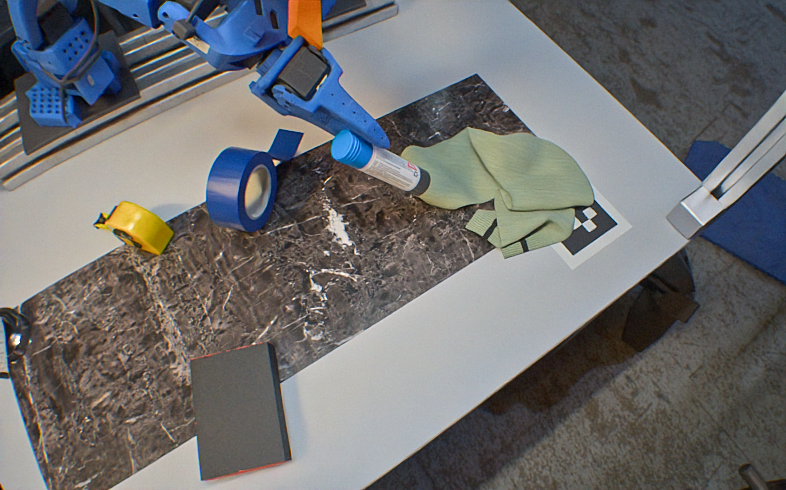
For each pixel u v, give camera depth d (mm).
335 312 423
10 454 327
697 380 1195
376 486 1007
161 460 350
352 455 371
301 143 505
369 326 420
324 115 365
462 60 589
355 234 461
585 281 465
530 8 1812
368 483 363
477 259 463
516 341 430
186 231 442
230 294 419
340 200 476
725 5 2001
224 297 417
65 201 442
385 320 426
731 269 1361
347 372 401
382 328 422
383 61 574
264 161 427
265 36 306
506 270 462
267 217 456
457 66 583
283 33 317
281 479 356
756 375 1217
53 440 341
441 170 488
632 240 493
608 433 1112
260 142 500
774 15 2025
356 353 409
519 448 1077
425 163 486
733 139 1609
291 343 406
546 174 516
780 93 1763
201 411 352
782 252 1387
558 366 1175
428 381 405
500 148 489
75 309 394
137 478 341
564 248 480
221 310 412
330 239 455
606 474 1068
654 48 1786
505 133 540
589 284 464
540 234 481
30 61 394
